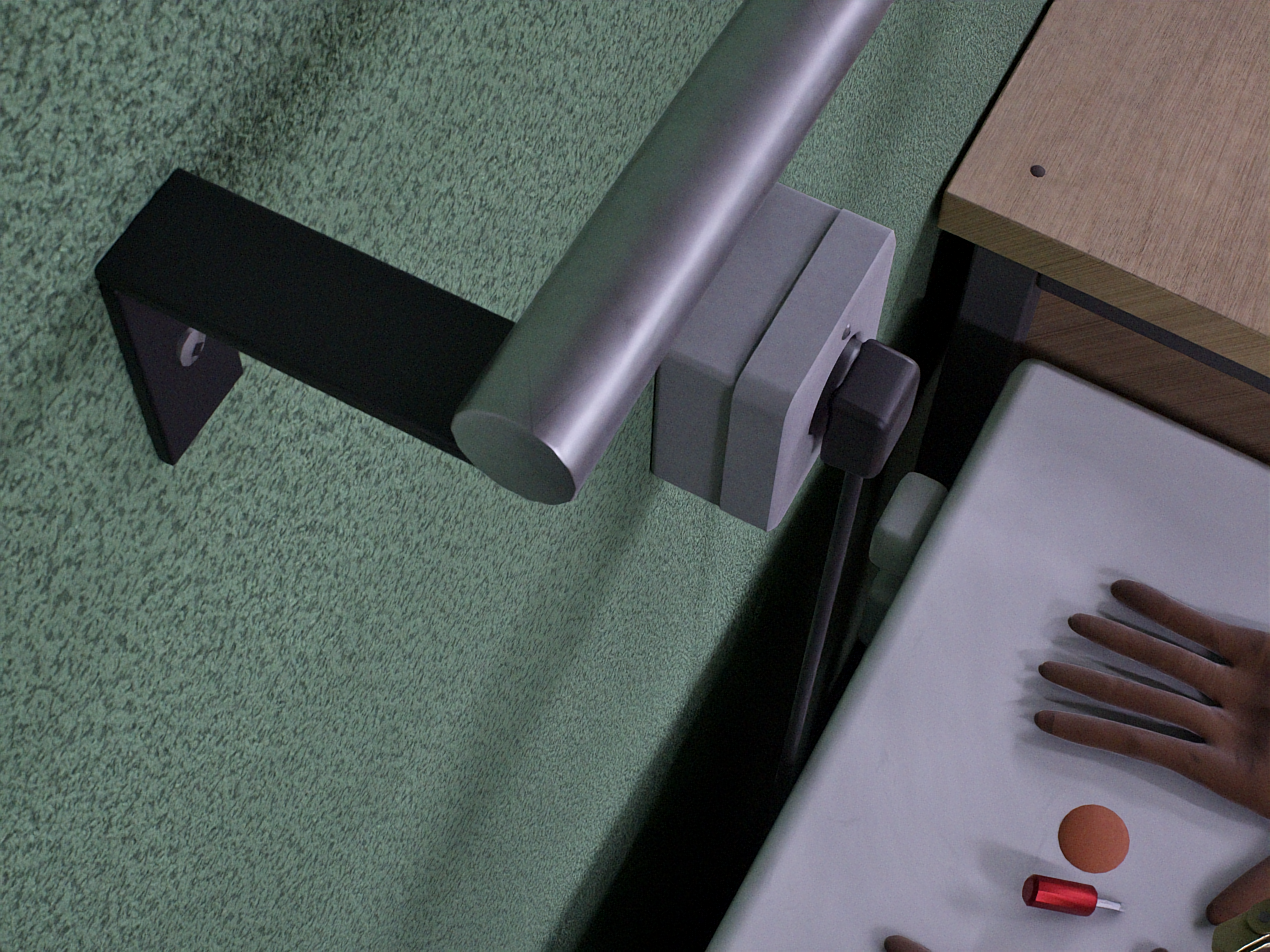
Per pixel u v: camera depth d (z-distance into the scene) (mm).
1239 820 967
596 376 281
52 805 379
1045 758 979
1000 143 1094
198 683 424
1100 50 1134
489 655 639
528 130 465
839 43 319
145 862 438
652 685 933
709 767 1240
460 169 437
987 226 1080
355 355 303
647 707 946
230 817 478
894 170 933
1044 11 1168
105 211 305
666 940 1439
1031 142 1096
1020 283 1138
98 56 284
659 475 732
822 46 315
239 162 340
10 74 265
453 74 410
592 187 529
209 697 433
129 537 363
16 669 342
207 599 410
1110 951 930
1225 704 991
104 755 393
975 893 942
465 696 633
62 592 347
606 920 1124
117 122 297
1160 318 1070
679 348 664
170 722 418
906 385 697
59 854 391
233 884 501
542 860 870
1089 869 950
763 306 674
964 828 959
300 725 498
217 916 499
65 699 366
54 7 267
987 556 1034
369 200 399
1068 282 1084
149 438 354
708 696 1108
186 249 312
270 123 344
